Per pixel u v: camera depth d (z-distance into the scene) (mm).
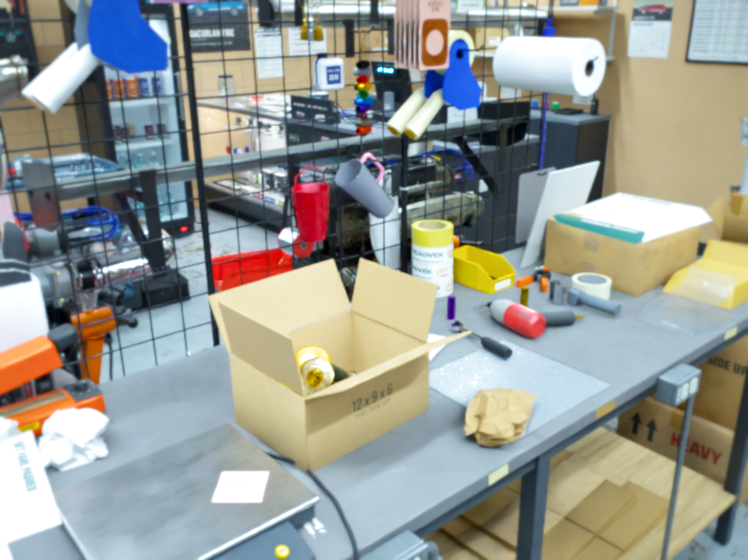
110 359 2149
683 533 2090
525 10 2207
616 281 1998
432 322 1817
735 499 2255
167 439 1330
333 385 1209
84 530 1028
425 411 1410
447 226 1949
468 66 1846
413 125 1801
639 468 2387
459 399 1457
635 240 1881
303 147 1966
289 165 1732
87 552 986
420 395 1386
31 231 1828
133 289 3948
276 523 1048
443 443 1309
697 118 4820
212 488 1115
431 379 1537
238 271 4264
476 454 1276
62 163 3888
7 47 5079
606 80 5269
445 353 1652
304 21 1654
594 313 1861
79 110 5223
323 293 1489
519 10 2189
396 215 2061
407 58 1670
